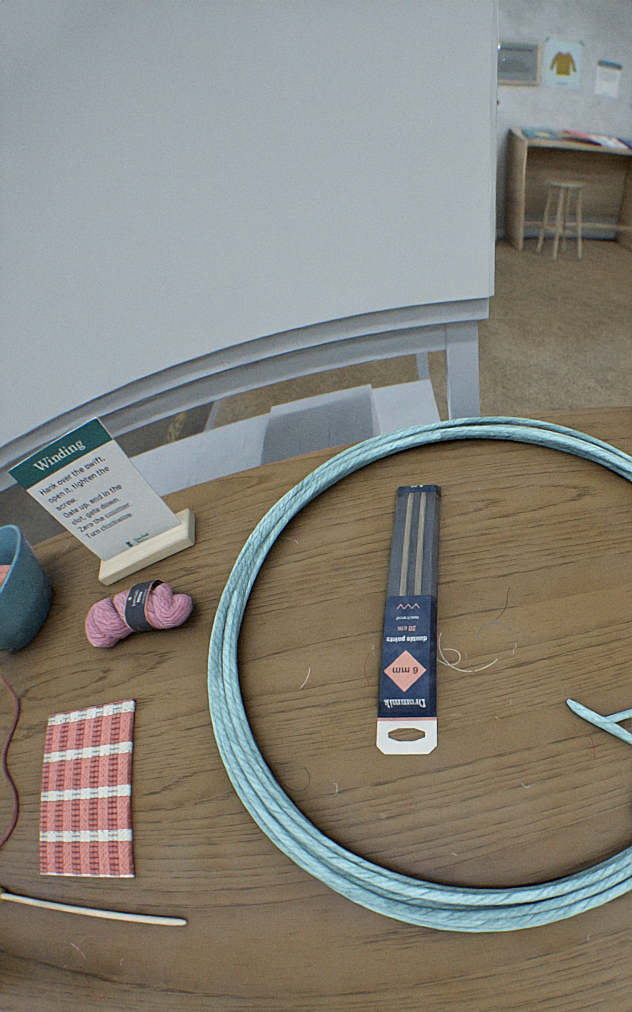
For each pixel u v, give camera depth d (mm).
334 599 335
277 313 326
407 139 217
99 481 270
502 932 223
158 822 241
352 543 363
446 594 339
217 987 188
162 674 298
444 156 237
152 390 346
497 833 255
